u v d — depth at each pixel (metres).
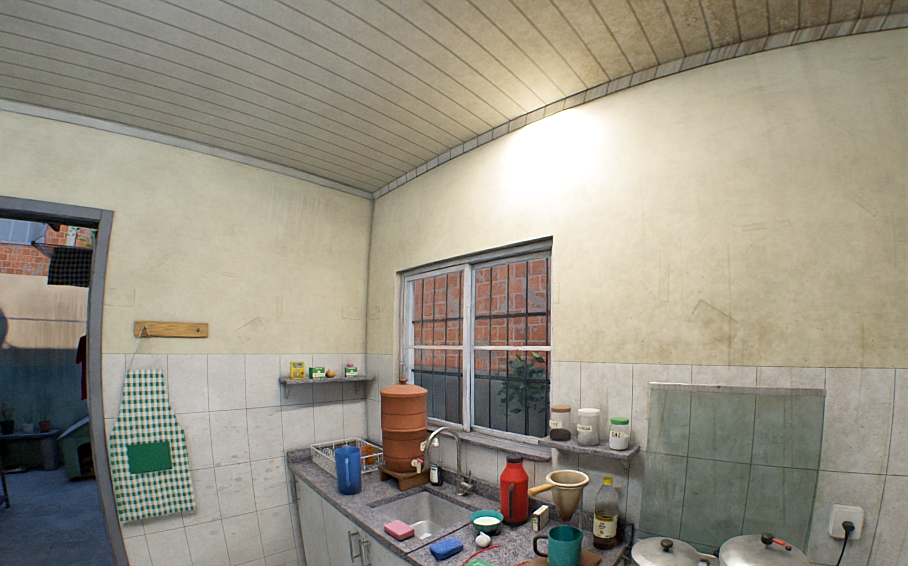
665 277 1.089
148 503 1.119
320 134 1.437
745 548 0.685
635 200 1.147
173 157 1.219
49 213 0.795
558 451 1.323
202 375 1.412
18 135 0.625
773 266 0.885
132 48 0.646
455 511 1.488
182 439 1.282
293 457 1.759
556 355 1.337
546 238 1.402
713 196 0.986
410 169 1.888
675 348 1.068
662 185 1.087
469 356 1.709
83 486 2.130
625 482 1.155
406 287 2.013
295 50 0.897
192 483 1.328
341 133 1.455
